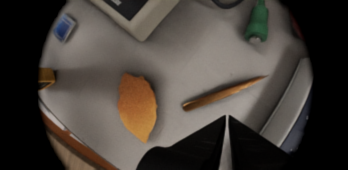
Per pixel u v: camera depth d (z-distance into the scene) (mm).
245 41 153
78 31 153
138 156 162
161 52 154
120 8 103
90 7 151
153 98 146
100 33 153
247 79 155
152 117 147
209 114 158
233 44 153
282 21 151
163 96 157
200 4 151
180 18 152
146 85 145
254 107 157
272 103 157
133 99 146
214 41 153
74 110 159
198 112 158
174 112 158
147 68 155
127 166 163
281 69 155
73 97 158
